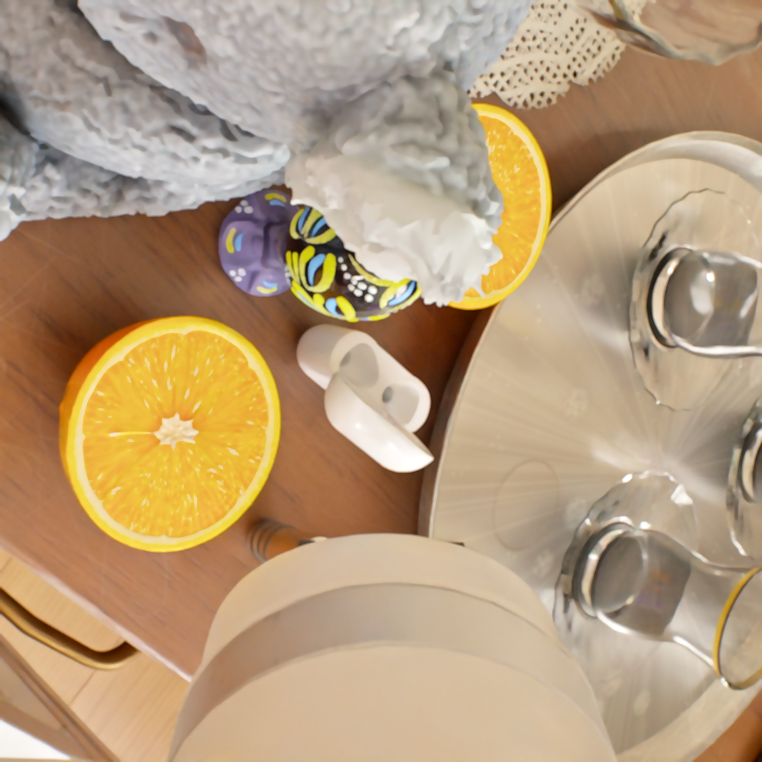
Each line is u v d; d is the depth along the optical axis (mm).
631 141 528
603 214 519
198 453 364
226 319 408
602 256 523
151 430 352
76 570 388
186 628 421
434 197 220
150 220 382
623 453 560
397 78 222
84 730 642
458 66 231
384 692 149
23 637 1302
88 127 298
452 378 475
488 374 490
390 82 223
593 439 543
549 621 224
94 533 390
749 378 621
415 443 423
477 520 503
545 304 505
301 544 262
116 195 355
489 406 494
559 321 513
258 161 303
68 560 385
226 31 219
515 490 515
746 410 625
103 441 342
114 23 235
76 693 1360
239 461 375
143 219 380
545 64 481
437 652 160
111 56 298
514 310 493
